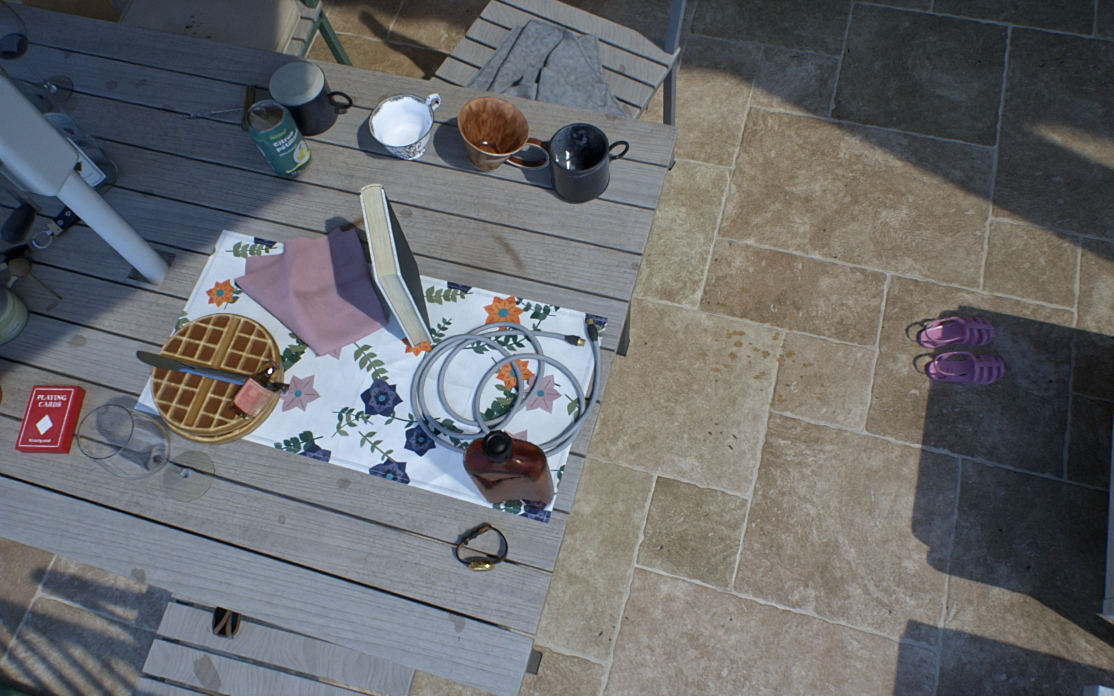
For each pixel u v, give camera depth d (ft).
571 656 5.430
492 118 3.945
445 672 3.148
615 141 4.038
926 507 5.630
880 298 6.253
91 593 5.829
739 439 5.912
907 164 6.687
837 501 5.690
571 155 3.962
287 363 3.699
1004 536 5.518
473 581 3.272
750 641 5.383
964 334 5.929
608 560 5.652
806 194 6.650
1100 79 6.864
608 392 6.124
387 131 4.054
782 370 6.088
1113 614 4.416
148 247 3.828
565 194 3.857
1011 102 6.842
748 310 6.296
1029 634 5.275
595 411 3.509
